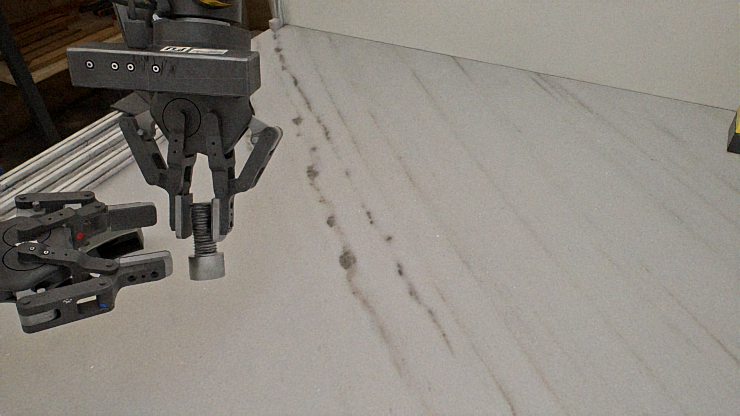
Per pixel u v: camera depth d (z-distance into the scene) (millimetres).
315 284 616
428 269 628
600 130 843
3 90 2227
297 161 804
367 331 564
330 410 497
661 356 529
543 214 696
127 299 607
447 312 580
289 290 610
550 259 635
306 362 537
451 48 1056
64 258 392
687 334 548
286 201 733
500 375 519
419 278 618
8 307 604
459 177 762
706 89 877
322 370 530
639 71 912
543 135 837
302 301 597
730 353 529
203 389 518
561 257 636
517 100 923
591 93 934
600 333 553
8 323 586
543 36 957
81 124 2389
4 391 522
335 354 543
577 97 924
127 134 445
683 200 709
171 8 411
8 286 374
